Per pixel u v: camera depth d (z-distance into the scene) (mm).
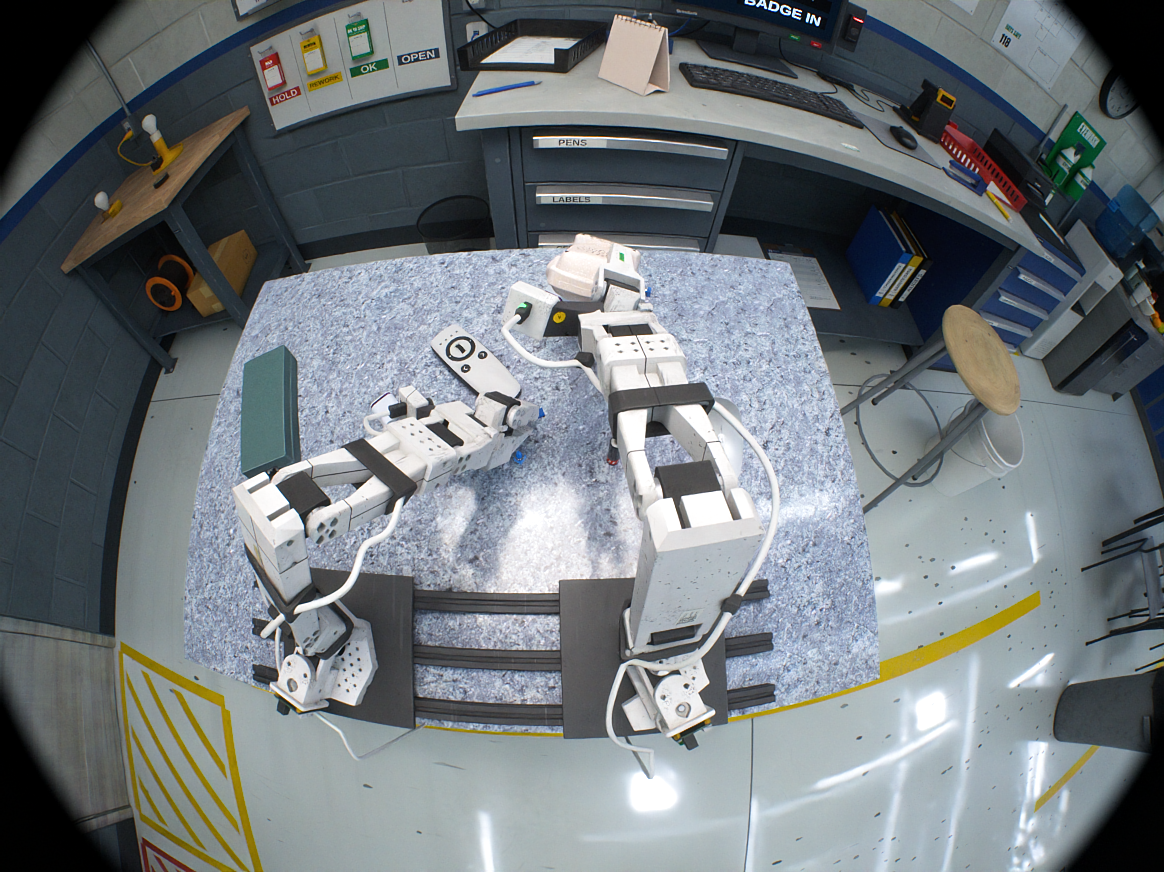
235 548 430
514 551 457
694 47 867
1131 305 849
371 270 612
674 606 239
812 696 396
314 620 261
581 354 317
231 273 1261
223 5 454
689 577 214
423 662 385
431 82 1026
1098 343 1175
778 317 601
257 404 466
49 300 592
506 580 444
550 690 400
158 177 722
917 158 709
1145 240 662
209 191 1155
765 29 746
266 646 387
